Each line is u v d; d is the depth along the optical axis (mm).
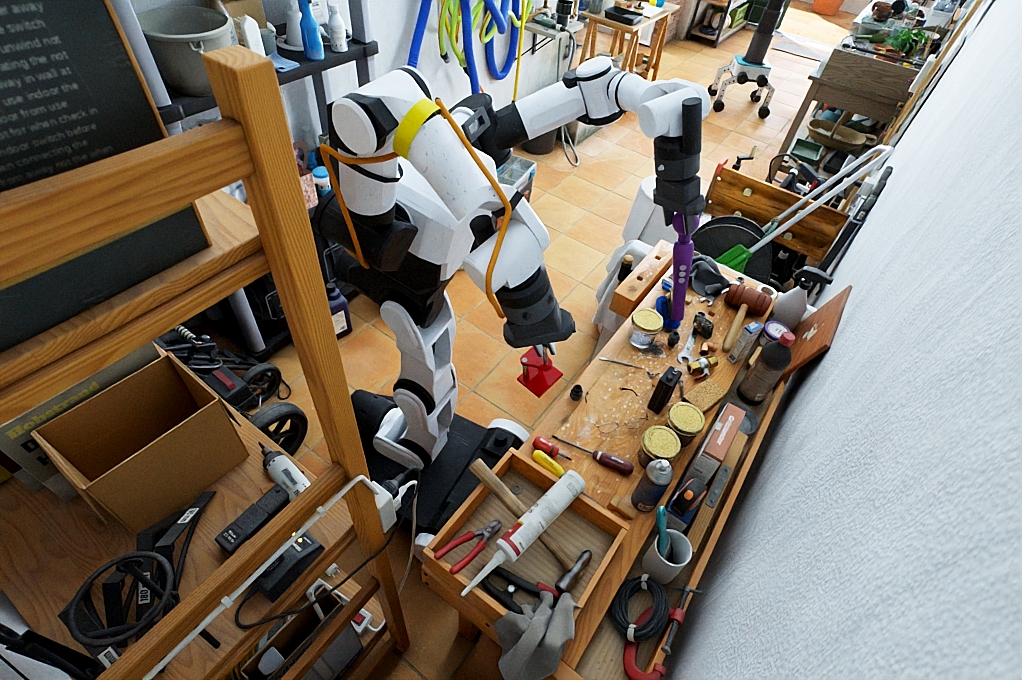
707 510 1181
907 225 1236
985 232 713
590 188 3696
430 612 1787
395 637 1587
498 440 1985
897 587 435
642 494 1135
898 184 1838
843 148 3711
